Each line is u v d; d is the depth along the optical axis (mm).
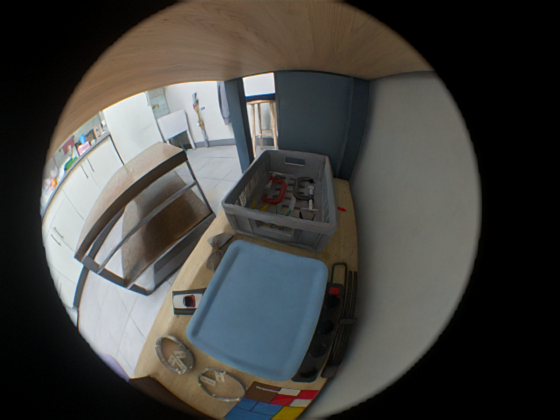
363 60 71
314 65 196
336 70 191
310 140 589
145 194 719
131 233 258
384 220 232
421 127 65
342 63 128
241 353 101
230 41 78
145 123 824
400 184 173
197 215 503
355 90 234
